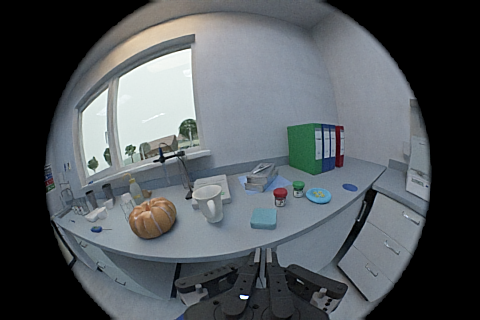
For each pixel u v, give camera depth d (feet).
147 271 1.367
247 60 2.030
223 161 2.700
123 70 1.425
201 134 2.747
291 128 2.364
